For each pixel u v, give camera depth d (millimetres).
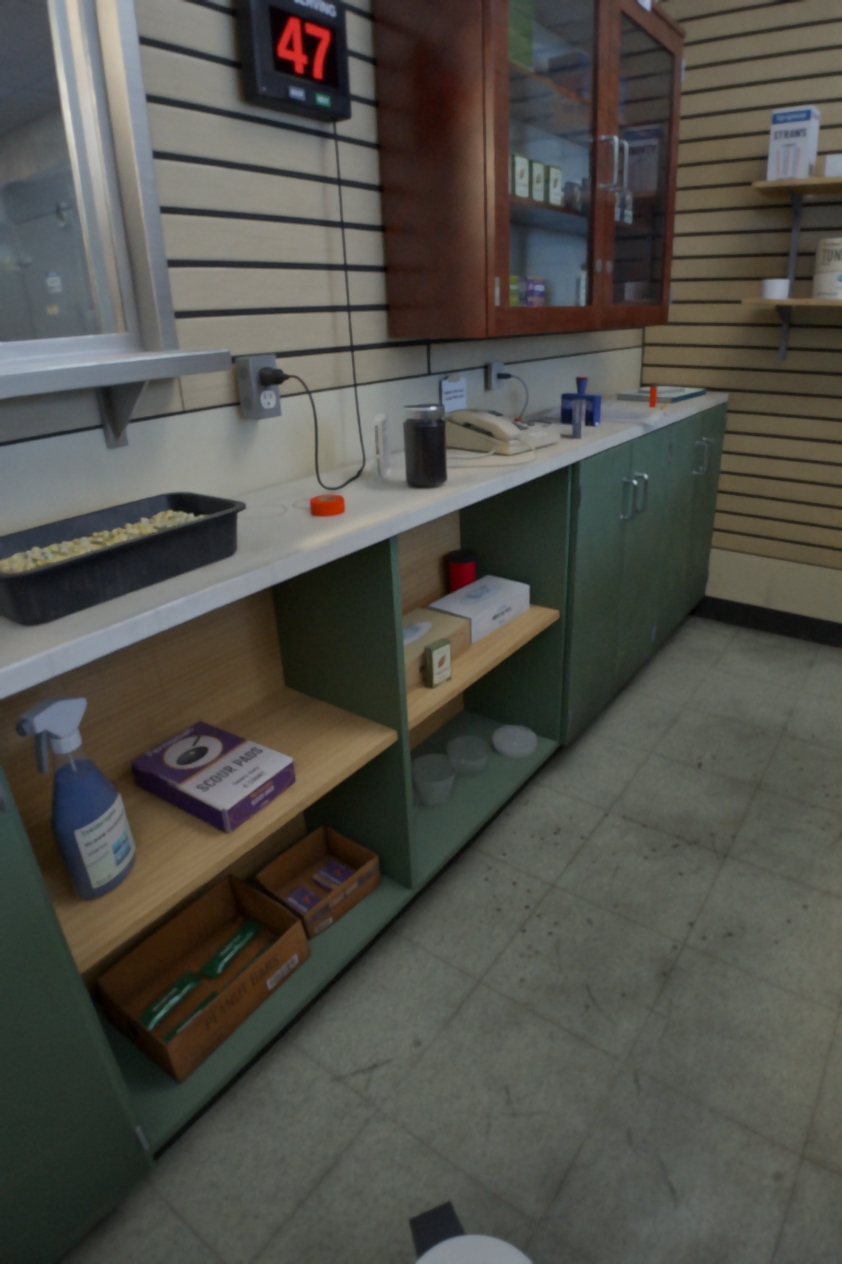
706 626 2759
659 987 1287
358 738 1225
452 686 1385
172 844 984
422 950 1391
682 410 2072
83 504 1007
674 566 2335
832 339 2224
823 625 2555
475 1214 944
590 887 1531
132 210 977
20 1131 730
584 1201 953
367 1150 1034
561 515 1615
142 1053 1069
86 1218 831
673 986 1287
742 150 2179
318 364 1322
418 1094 1117
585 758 1979
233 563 881
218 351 980
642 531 1992
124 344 1044
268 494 1216
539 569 1703
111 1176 855
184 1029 1007
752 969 1309
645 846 1642
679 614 2518
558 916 1459
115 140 949
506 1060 1167
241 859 1406
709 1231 902
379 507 1109
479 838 1691
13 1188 734
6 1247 737
